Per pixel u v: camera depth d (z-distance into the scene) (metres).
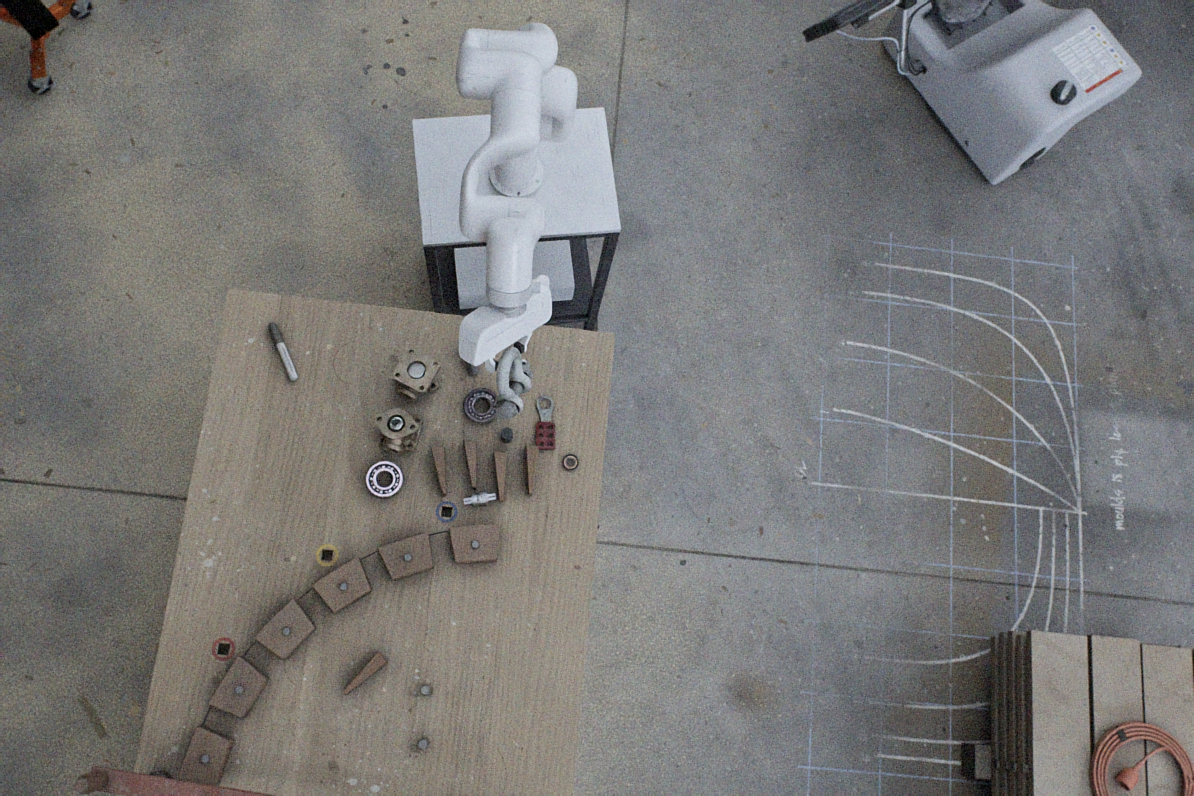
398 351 2.217
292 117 3.202
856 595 2.983
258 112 3.197
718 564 2.971
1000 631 2.993
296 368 2.189
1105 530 3.096
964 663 2.961
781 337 3.160
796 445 3.079
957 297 3.244
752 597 2.955
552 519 2.156
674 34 3.392
